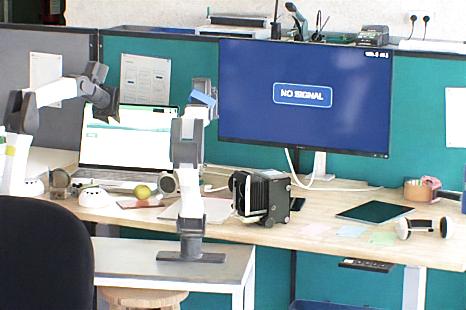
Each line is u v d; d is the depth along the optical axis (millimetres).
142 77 4608
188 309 4737
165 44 4542
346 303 4460
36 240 2915
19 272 2924
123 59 4625
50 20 9654
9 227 2945
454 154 4181
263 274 4574
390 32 6714
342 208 3948
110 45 4637
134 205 3927
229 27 6819
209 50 4475
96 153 4374
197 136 3320
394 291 4374
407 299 3863
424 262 3432
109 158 4362
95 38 4671
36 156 4669
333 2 6812
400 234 3596
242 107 4135
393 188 4297
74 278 2852
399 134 4247
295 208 3910
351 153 4010
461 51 6117
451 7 6546
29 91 3560
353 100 3970
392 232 3684
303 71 4019
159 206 3940
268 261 4554
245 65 4099
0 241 2950
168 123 4326
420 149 4227
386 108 3930
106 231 4266
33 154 4702
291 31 6683
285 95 4063
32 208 2929
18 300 2923
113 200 4009
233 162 4529
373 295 4411
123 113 4367
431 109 4182
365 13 6750
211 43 4466
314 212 3897
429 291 4320
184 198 3433
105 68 3801
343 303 4465
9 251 2939
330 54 3969
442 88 4151
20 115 3552
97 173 4300
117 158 4355
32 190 4036
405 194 4053
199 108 3506
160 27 7182
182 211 3467
